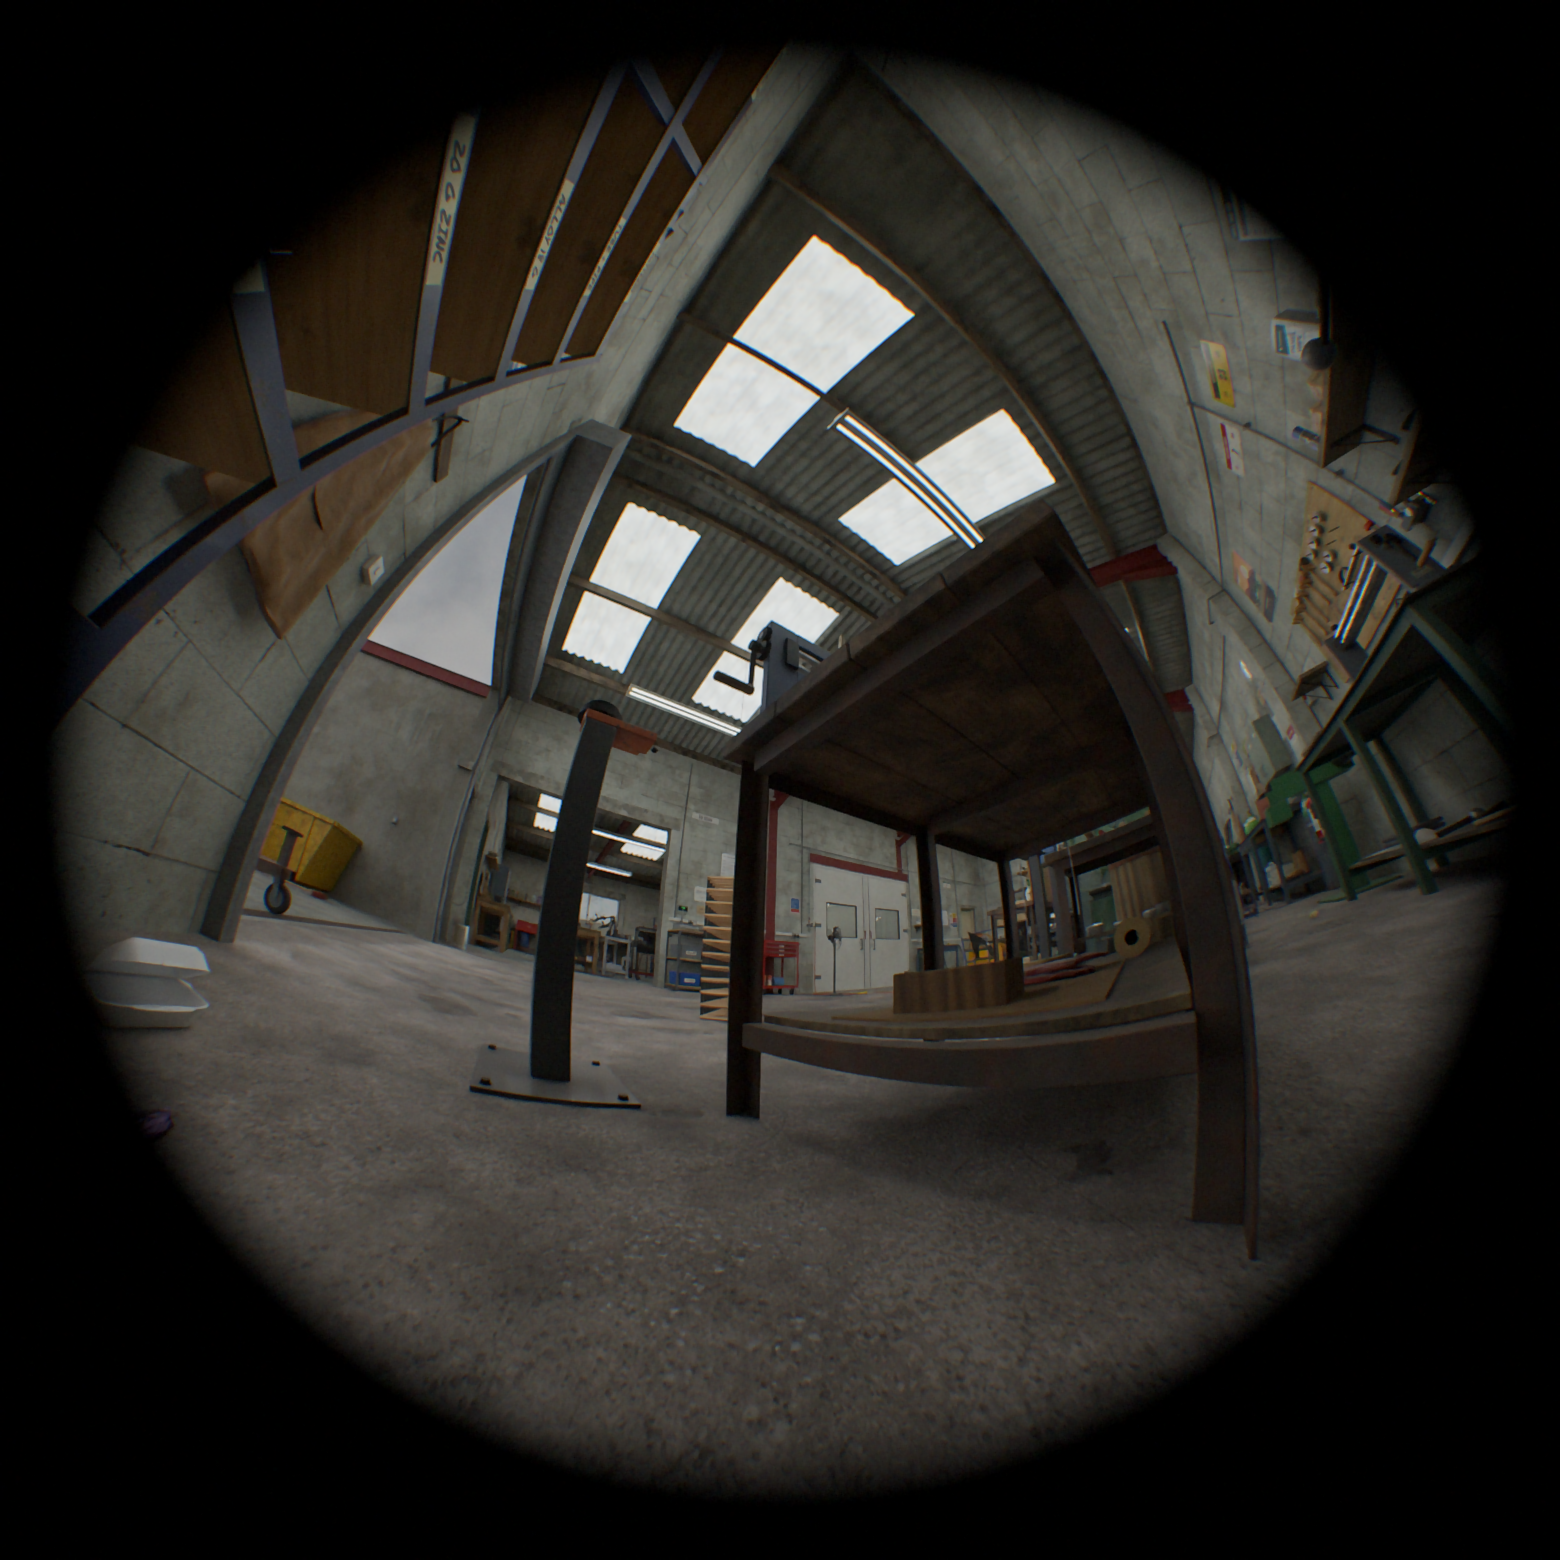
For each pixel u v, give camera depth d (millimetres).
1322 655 877
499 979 1966
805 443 3198
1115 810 1212
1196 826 233
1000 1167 281
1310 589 767
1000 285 1096
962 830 1386
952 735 860
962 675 687
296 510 287
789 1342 76
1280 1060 171
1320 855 1151
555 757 5661
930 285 1285
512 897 9201
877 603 5505
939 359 1932
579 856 823
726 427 3087
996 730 832
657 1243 174
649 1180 293
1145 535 2751
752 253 1199
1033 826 1373
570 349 593
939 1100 604
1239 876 4244
